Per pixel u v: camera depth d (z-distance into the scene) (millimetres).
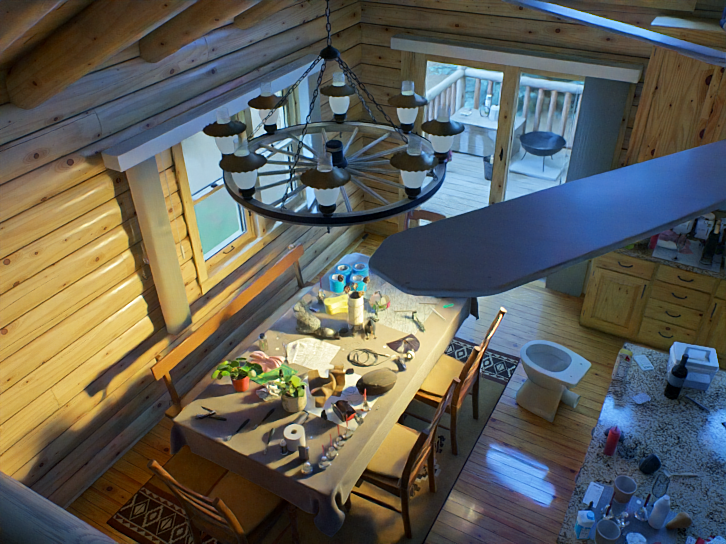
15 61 2911
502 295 5884
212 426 3649
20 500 1082
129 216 3886
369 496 3856
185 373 4817
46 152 3255
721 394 3583
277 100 3373
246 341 4658
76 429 3984
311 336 4285
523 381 4968
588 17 1036
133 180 3692
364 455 3573
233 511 3465
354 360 4084
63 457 3968
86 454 4113
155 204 3842
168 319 4314
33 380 3589
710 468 3173
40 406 3682
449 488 4165
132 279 4050
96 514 4056
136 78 3623
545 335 5413
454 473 4262
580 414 4680
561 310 5688
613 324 5233
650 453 3255
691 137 4457
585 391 4869
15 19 1450
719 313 4735
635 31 952
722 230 4824
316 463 3424
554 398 4531
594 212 509
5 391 3466
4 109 3011
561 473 4256
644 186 552
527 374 4522
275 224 5299
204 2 3200
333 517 3317
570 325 5516
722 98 4224
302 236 5782
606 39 4684
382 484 3662
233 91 4306
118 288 3967
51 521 1043
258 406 3770
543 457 4367
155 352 4435
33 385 3593
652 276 4860
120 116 3596
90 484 4232
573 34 4780
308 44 5027
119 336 4108
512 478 4232
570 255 440
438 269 444
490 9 4992
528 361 4485
